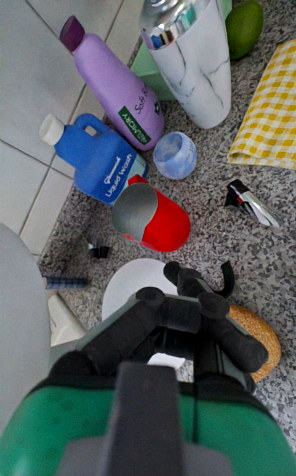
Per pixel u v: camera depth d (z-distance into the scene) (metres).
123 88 0.299
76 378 0.062
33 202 0.385
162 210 0.237
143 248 0.358
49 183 0.393
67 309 0.455
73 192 0.417
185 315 0.097
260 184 0.266
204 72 0.234
